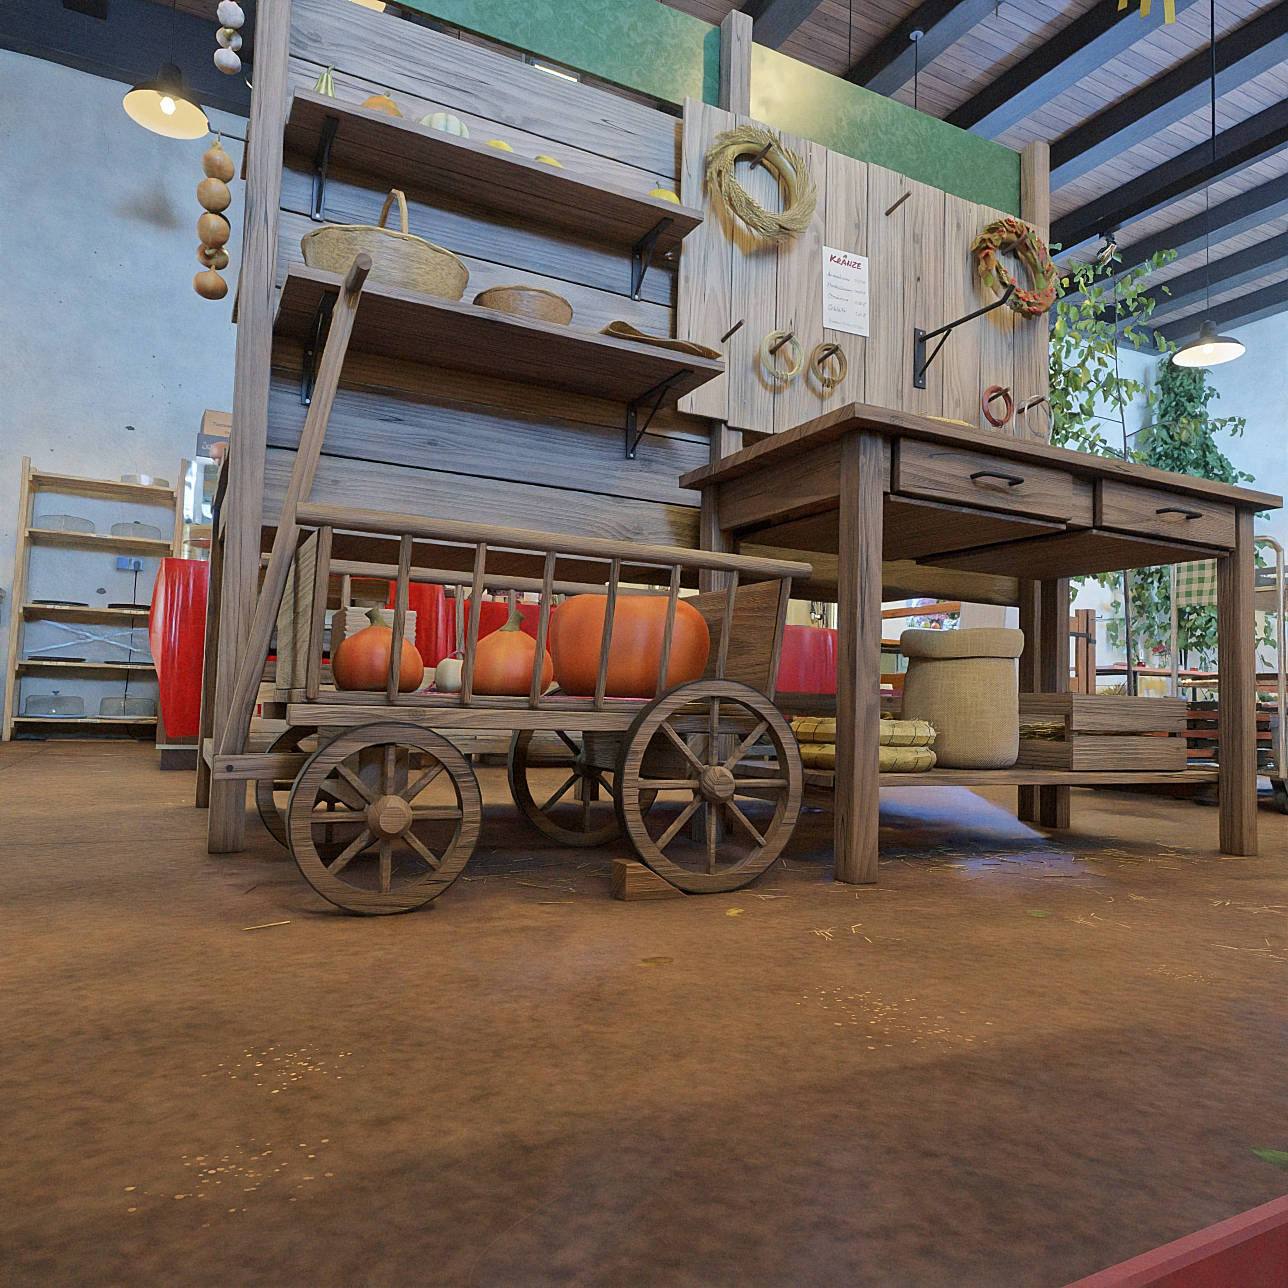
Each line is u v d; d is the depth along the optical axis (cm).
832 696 278.2
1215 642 919.1
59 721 527.3
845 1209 54.3
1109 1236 52.3
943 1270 48.6
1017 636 201.8
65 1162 56.9
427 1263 47.8
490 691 145.4
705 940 116.9
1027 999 96.3
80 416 568.7
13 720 517.5
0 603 508.2
